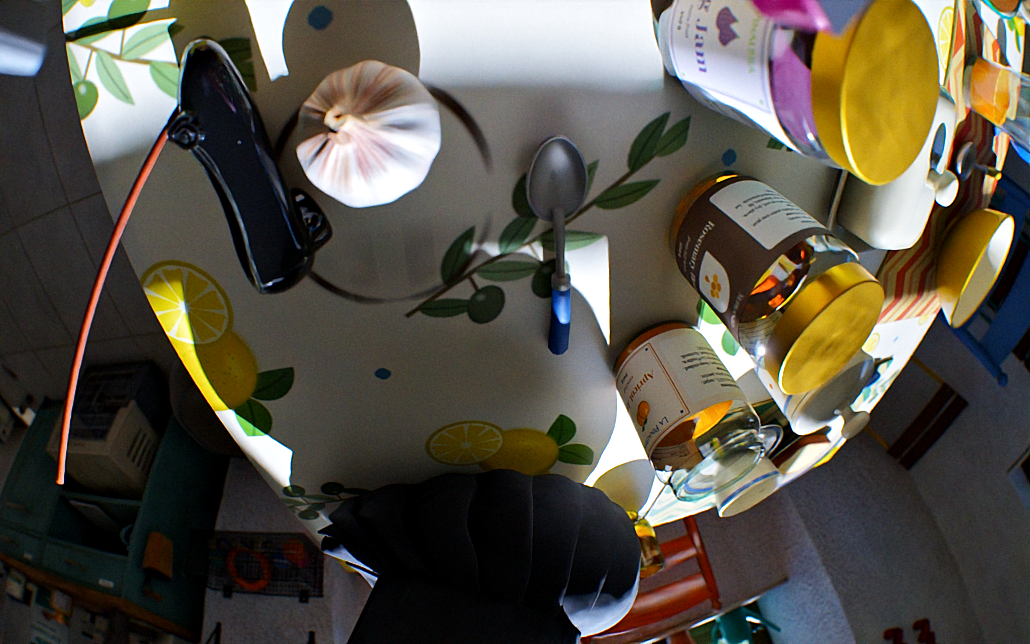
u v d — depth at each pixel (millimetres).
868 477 1160
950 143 139
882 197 179
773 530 1229
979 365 799
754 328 207
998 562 505
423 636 234
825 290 128
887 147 85
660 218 218
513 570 248
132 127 133
